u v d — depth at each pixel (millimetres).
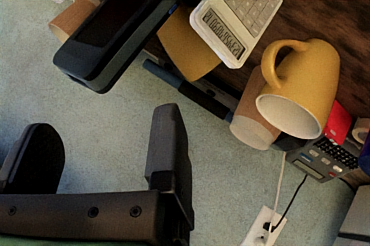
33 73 697
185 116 699
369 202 524
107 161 656
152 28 282
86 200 110
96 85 259
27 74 695
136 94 703
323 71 310
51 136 175
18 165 142
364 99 379
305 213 658
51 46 720
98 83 258
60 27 567
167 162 123
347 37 309
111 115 685
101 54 251
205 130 693
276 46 294
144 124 686
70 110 680
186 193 139
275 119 376
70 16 579
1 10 740
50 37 727
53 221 106
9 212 112
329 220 657
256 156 686
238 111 457
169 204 119
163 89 712
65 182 634
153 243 98
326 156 525
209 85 610
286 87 306
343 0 271
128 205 105
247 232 637
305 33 350
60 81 697
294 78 309
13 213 112
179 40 416
